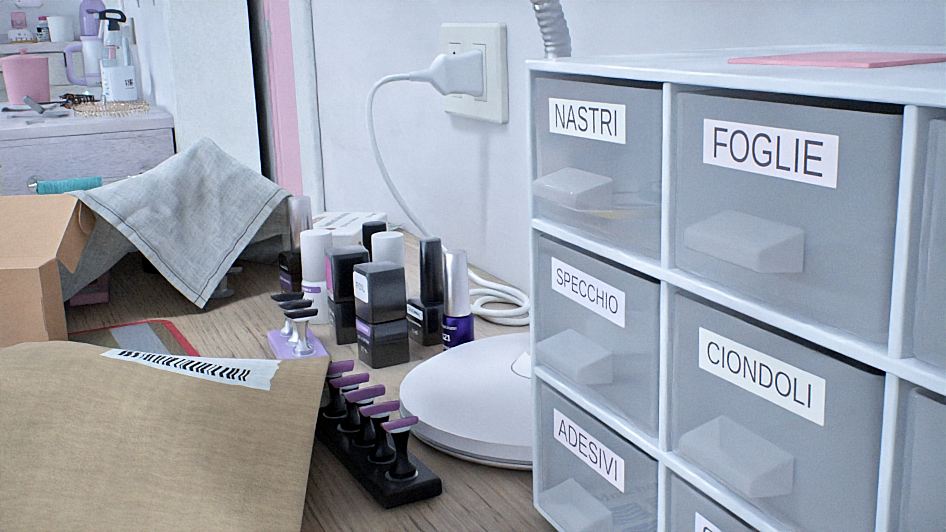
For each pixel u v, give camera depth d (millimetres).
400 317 648
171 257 767
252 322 756
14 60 2947
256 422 450
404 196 1054
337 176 1268
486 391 537
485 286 788
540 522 448
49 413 422
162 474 416
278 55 2395
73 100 2796
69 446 414
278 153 2443
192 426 439
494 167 844
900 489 251
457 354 598
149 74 2829
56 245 695
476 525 448
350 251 690
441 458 516
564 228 397
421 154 993
